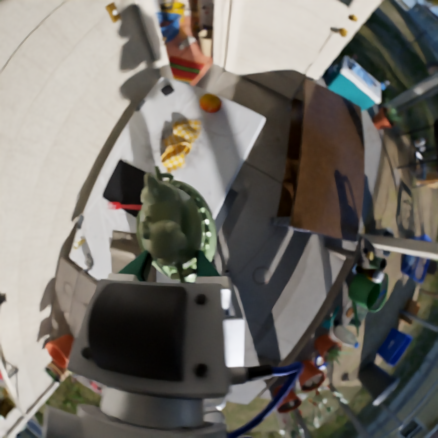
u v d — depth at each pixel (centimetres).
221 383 5.3
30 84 20.2
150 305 6.2
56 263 64.5
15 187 31.6
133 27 36.0
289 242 148.6
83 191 67.7
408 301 155.0
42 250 52.5
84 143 55.2
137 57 50.1
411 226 154.1
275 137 146.3
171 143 55.6
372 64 140.5
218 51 123.1
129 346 5.0
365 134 149.1
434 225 157.1
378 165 150.4
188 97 60.0
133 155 60.0
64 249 68.0
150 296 6.6
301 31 69.0
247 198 146.7
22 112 22.9
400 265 154.5
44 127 33.4
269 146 146.3
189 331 7.2
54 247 60.6
